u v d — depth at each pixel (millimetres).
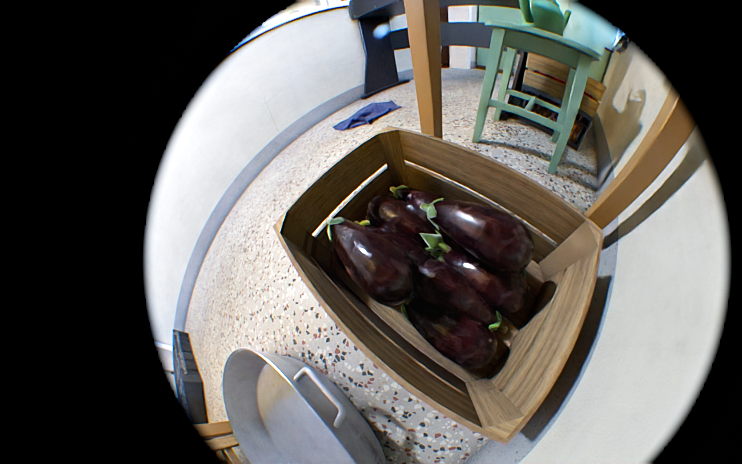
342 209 332
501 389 200
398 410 257
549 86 380
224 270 393
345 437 153
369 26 357
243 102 244
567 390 171
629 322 132
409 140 293
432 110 296
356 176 311
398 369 149
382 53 626
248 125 375
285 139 662
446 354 236
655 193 130
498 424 112
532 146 530
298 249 236
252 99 282
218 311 322
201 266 423
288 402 237
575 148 539
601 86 219
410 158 340
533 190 224
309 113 675
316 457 176
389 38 533
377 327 243
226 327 301
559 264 273
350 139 596
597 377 134
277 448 154
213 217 440
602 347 161
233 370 170
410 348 268
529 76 392
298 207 236
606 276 241
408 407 260
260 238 430
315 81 524
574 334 138
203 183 282
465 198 346
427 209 280
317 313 333
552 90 388
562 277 257
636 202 195
